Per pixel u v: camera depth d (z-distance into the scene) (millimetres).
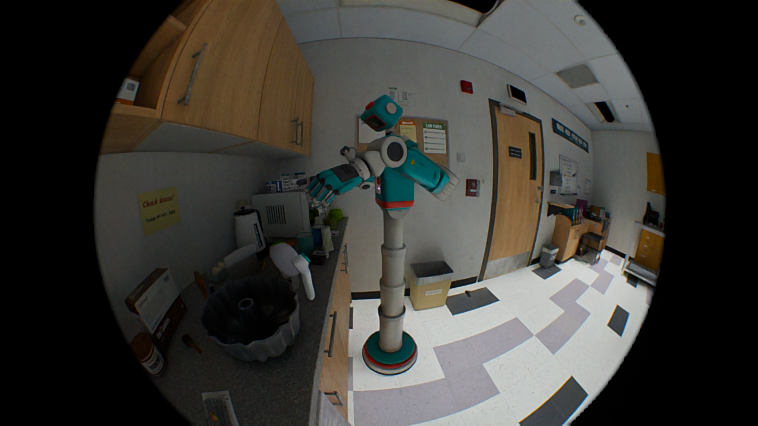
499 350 861
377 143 310
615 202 1271
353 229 1569
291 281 516
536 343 759
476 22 772
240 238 626
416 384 747
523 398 360
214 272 455
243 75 356
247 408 95
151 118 87
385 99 621
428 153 1489
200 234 494
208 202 559
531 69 1108
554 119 1548
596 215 1496
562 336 661
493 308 1361
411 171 342
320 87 1282
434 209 1608
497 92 1423
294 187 1051
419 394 663
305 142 1181
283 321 346
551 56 697
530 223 1790
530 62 993
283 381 189
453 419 422
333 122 1368
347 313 1182
